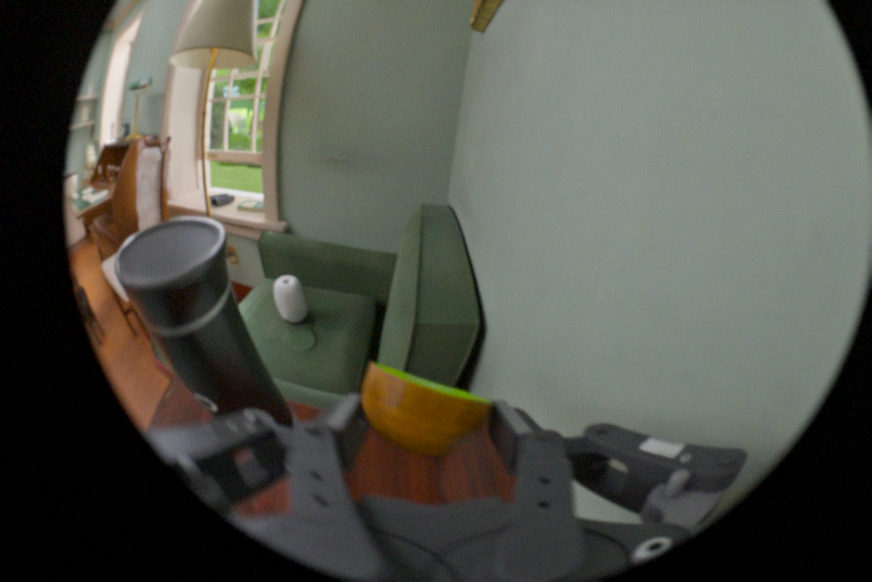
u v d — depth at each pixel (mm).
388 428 59
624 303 110
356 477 111
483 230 421
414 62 881
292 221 957
